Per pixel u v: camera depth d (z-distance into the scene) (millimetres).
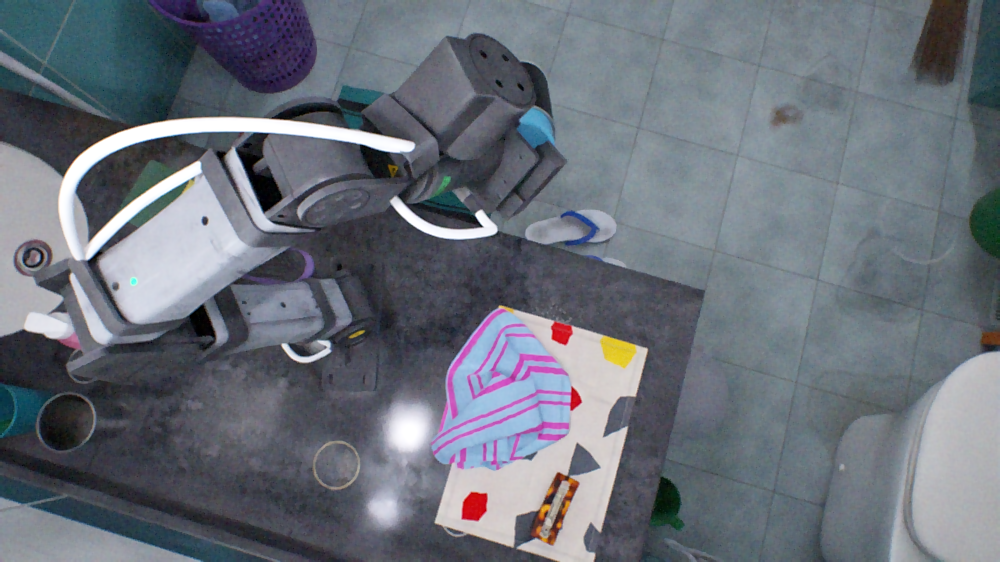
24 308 1044
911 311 1738
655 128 1829
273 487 839
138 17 1598
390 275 892
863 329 1728
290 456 846
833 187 1801
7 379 861
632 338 879
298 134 339
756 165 1811
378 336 866
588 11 1895
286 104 370
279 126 330
